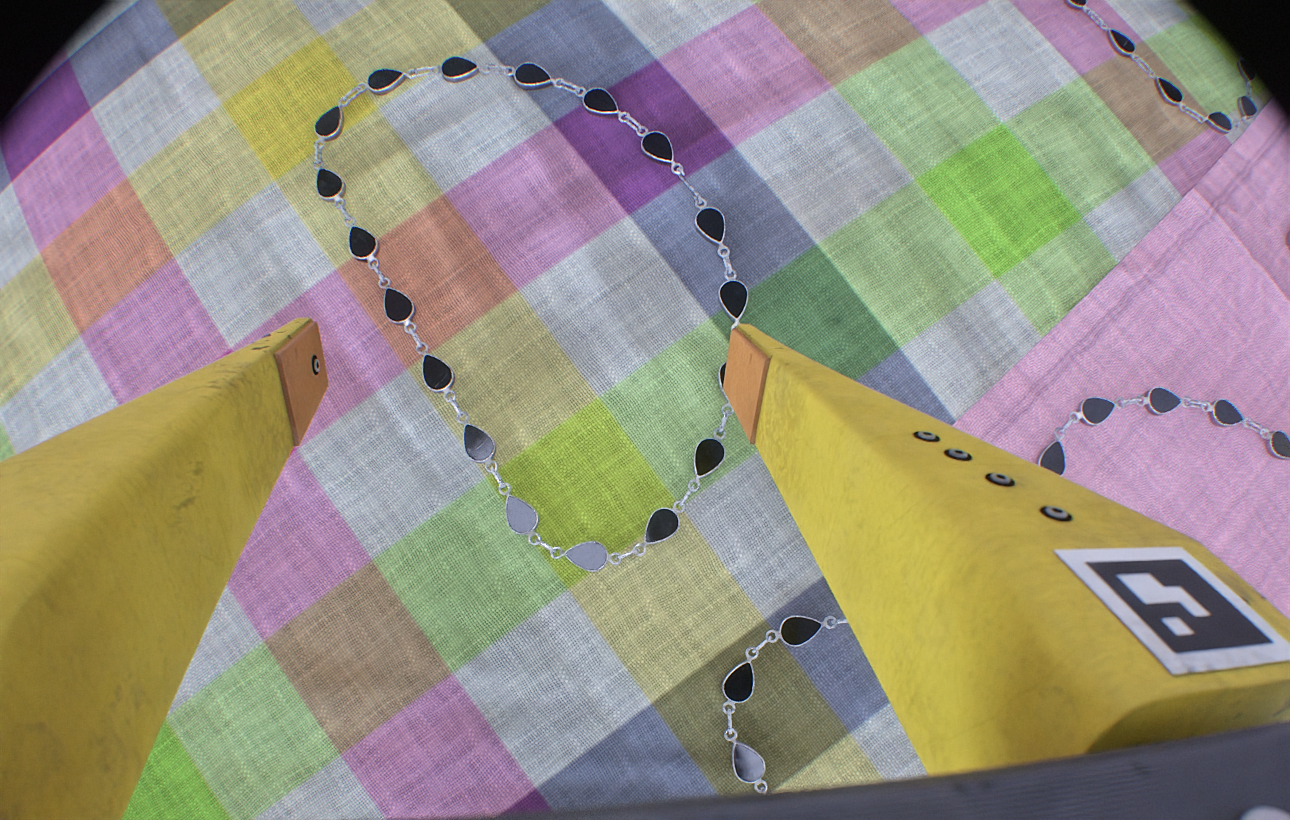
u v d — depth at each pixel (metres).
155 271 0.201
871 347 0.200
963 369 0.200
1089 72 0.207
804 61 0.206
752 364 0.134
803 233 0.202
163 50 0.206
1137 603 0.060
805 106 0.205
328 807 0.192
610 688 0.194
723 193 0.203
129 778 0.067
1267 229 0.203
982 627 0.068
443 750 0.193
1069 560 0.066
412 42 0.206
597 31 0.206
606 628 0.195
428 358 0.197
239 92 0.205
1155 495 0.197
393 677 0.194
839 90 0.205
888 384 0.200
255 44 0.206
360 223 0.202
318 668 0.194
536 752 0.193
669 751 0.193
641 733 0.193
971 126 0.205
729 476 0.198
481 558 0.196
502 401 0.199
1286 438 0.196
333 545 0.196
